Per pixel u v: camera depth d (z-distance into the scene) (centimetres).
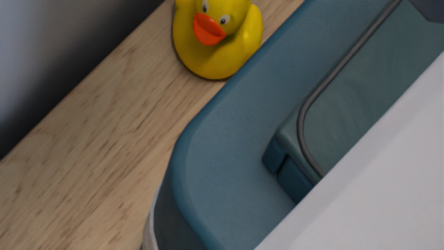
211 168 51.5
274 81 54.1
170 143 74.9
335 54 55.6
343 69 51.2
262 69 54.2
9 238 69.4
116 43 83.8
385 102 51.1
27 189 71.0
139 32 77.6
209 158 51.6
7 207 70.2
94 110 74.4
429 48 53.0
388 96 51.3
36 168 71.8
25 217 70.2
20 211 70.3
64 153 72.7
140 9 83.1
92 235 70.9
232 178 51.5
